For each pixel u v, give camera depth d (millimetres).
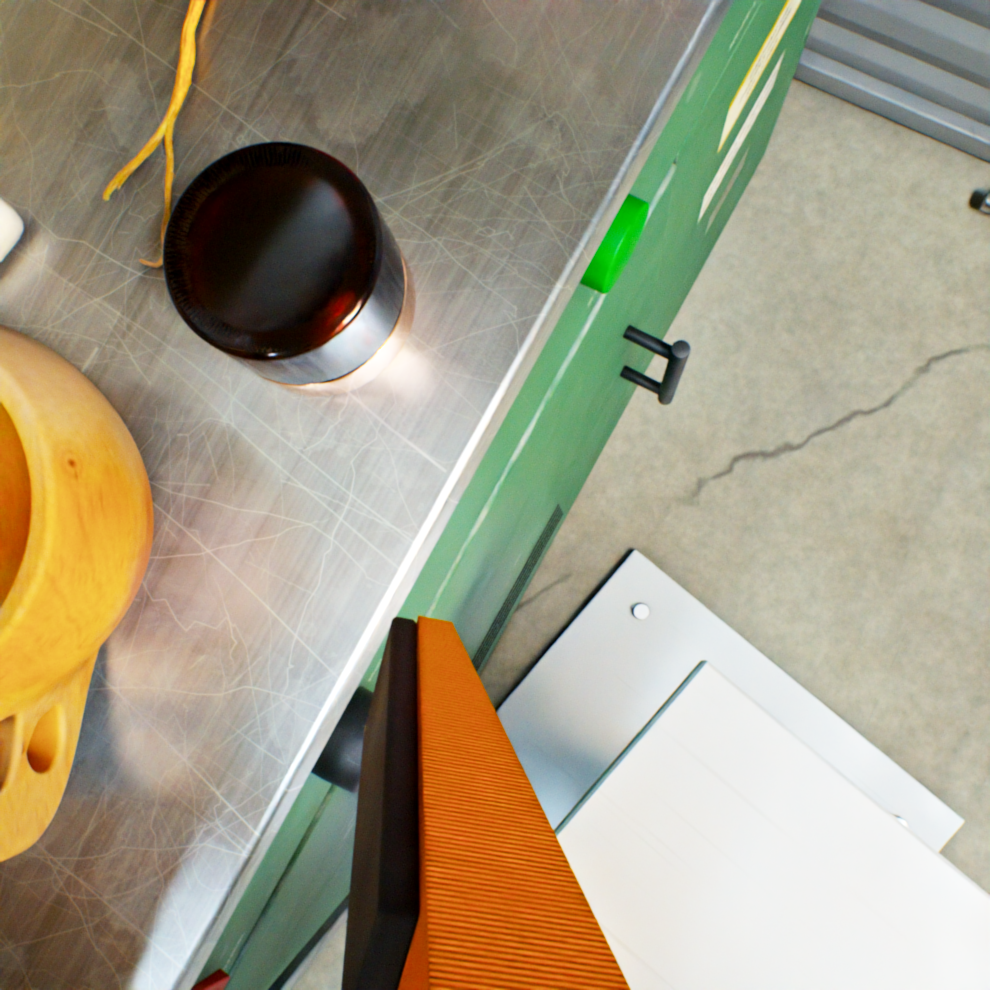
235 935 417
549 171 290
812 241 1073
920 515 1035
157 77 308
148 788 289
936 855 383
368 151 297
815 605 1040
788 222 1078
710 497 1063
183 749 288
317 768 369
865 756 1007
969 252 1052
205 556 293
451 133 295
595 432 774
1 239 299
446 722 59
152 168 306
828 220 1073
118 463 239
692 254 795
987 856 998
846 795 389
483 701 63
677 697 400
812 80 1073
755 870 391
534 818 52
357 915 52
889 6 934
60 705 269
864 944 383
